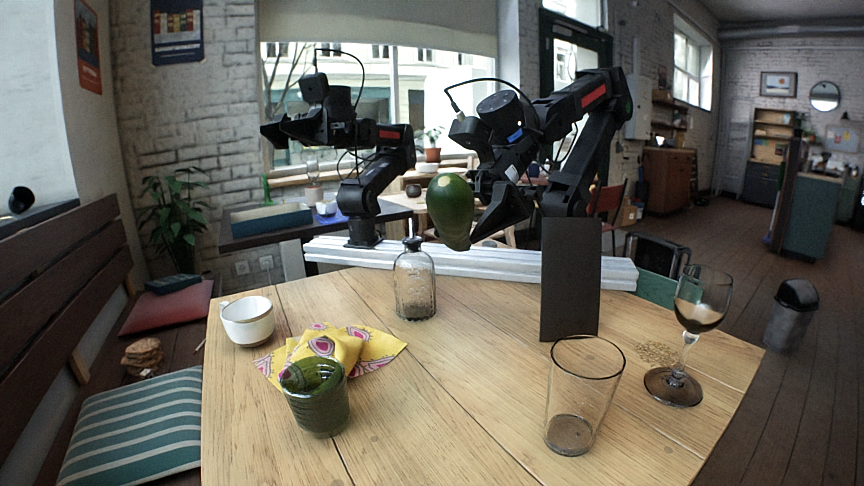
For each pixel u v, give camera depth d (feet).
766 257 8.959
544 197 2.019
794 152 8.047
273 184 6.406
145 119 4.801
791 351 4.539
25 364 1.529
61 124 2.709
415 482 0.883
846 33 10.472
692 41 16.403
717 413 0.995
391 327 1.714
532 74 9.281
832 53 11.886
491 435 1.053
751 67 16.213
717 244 10.318
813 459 2.583
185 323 3.617
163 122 5.000
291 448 0.978
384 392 1.261
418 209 4.362
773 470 2.643
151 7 4.208
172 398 2.188
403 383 1.312
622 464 0.880
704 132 17.996
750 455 2.920
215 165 5.769
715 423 0.955
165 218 4.462
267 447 0.971
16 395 1.357
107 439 1.680
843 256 8.697
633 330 1.584
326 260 2.575
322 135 1.700
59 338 2.037
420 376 1.353
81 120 3.166
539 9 8.688
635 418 1.050
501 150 1.560
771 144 16.420
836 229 12.337
